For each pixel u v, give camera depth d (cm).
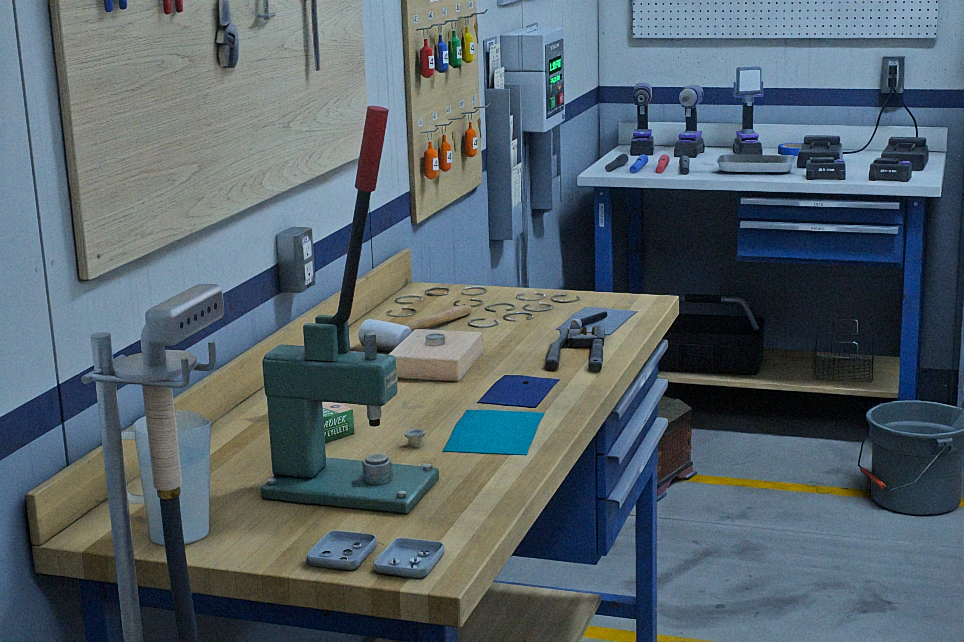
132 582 171.8
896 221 443.1
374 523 215.4
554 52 417.3
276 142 276.9
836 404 520.6
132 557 171.3
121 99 225.7
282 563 203.5
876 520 426.0
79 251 219.4
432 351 279.7
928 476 423.6
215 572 202.9
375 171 211.3
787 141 501.9
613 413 283.7
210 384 256.5
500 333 305.1
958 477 428.1
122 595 172.0
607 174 468.2
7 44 201.9
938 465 422.8
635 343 295.5
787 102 502.1
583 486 282.0
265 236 279.7
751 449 482.1
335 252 311.3
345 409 249.5
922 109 489.1
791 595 383.2
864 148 488.6
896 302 509.1
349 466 231.2
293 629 301.9
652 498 333.8
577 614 334.6
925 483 424.2
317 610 205.5
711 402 526.7
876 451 432.9
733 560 403.9
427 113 354.6
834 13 487.0
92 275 220.9
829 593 383.6
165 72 237.5
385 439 248.3
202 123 249.9
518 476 230.8
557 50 420.2
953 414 440.2
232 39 254.8
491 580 204.6
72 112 213.6
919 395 515.4
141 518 219.8
